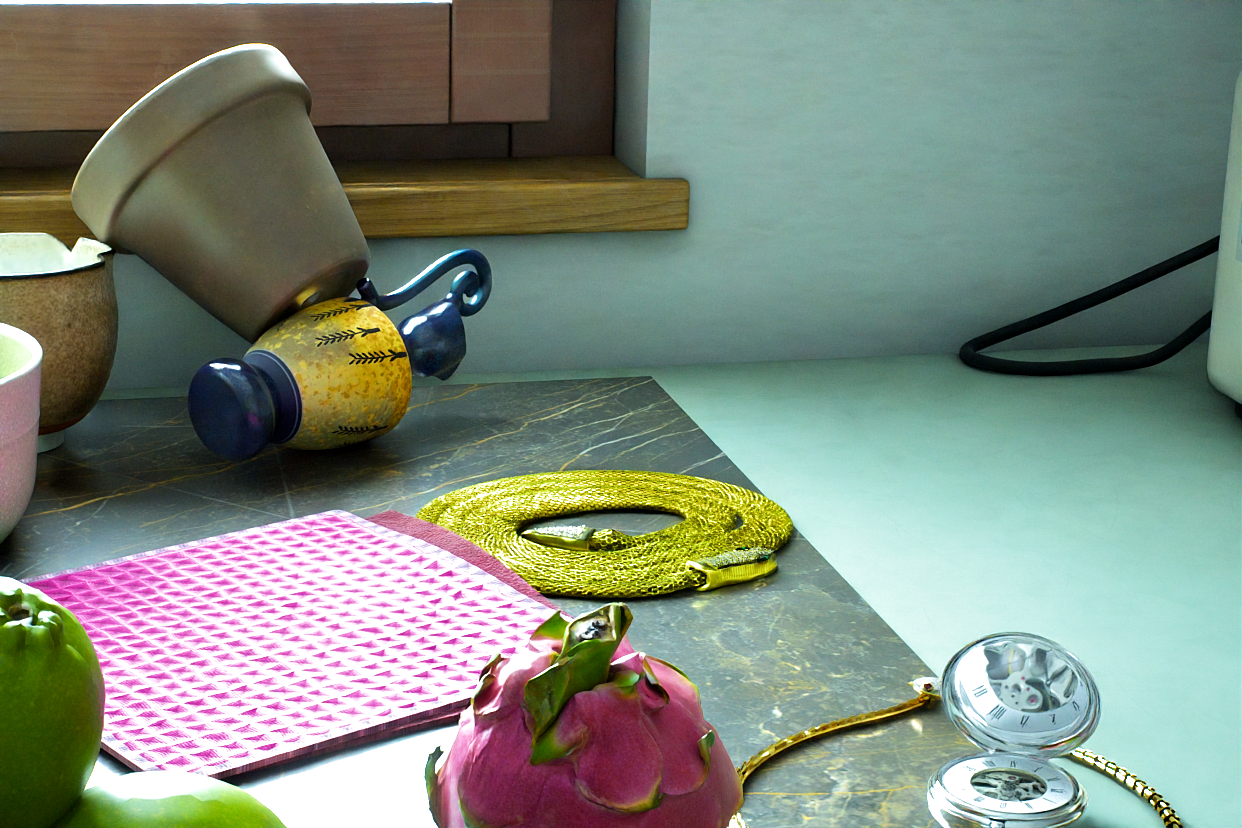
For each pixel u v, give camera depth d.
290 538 0.903
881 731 0.758
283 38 1.121
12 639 0.545
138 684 0.767
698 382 1.143
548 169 1.174
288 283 0.996
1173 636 0.845
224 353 1.136
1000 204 1.213
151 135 0.986
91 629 0.811
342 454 1.018
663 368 1.165
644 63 1.155
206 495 0.962
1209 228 1.247
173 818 0.563
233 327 1.019
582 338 1.178
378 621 0.825
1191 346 1.233
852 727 0.759
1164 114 1.222
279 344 0.990
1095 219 1.229
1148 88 1.215
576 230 1.149
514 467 1.007
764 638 0.831
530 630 0.820
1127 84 1.212
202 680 0.772
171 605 0.834
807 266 1.197
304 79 1.128
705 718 0.764
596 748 0.561
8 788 0.546
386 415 1.012
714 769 0.597
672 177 1.166
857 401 1.119
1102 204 1.227
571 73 1.200
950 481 1.007
